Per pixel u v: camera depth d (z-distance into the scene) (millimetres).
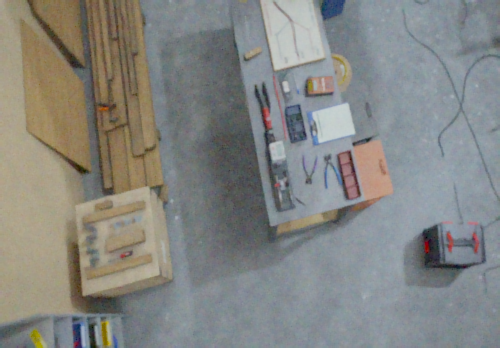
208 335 3814
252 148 4203
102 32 4272
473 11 4531
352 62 4406
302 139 3251
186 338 3809
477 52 4424
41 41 3622
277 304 3870
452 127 4241
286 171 3153
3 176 2724
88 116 4288
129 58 4206
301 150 3252
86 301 3735
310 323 3832
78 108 4116
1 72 2923
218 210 4067
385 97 4317
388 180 3562
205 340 3804
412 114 4274
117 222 3405
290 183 3153
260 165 3227
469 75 4366
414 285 3901
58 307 3182
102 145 4086
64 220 3557
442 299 3872
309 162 3230
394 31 4483
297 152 3248
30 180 3078
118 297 3892
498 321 3827
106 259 3342
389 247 3980
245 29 3486
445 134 4225
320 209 3149
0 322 2431
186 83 4363
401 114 4275
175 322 3840
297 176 3206
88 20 4389
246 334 3814
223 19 4526
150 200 3445
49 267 3146
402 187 4107
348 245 3986
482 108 4284
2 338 2347
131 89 4132
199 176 4143
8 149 2843
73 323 2840
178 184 4126
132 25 4288
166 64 4412
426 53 4424
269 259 3961
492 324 3822
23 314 2686
